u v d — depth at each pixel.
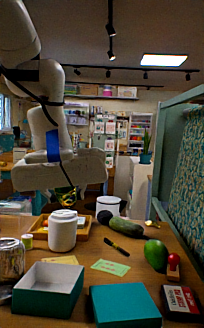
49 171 0.632
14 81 0.519
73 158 0.621
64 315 0.594
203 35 3.425
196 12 2.792
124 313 0.588
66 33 3.554
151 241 0.827
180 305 0.631
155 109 6.612
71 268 0.700
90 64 5.207
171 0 2.559
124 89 6.325
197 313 0.611
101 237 1.002
